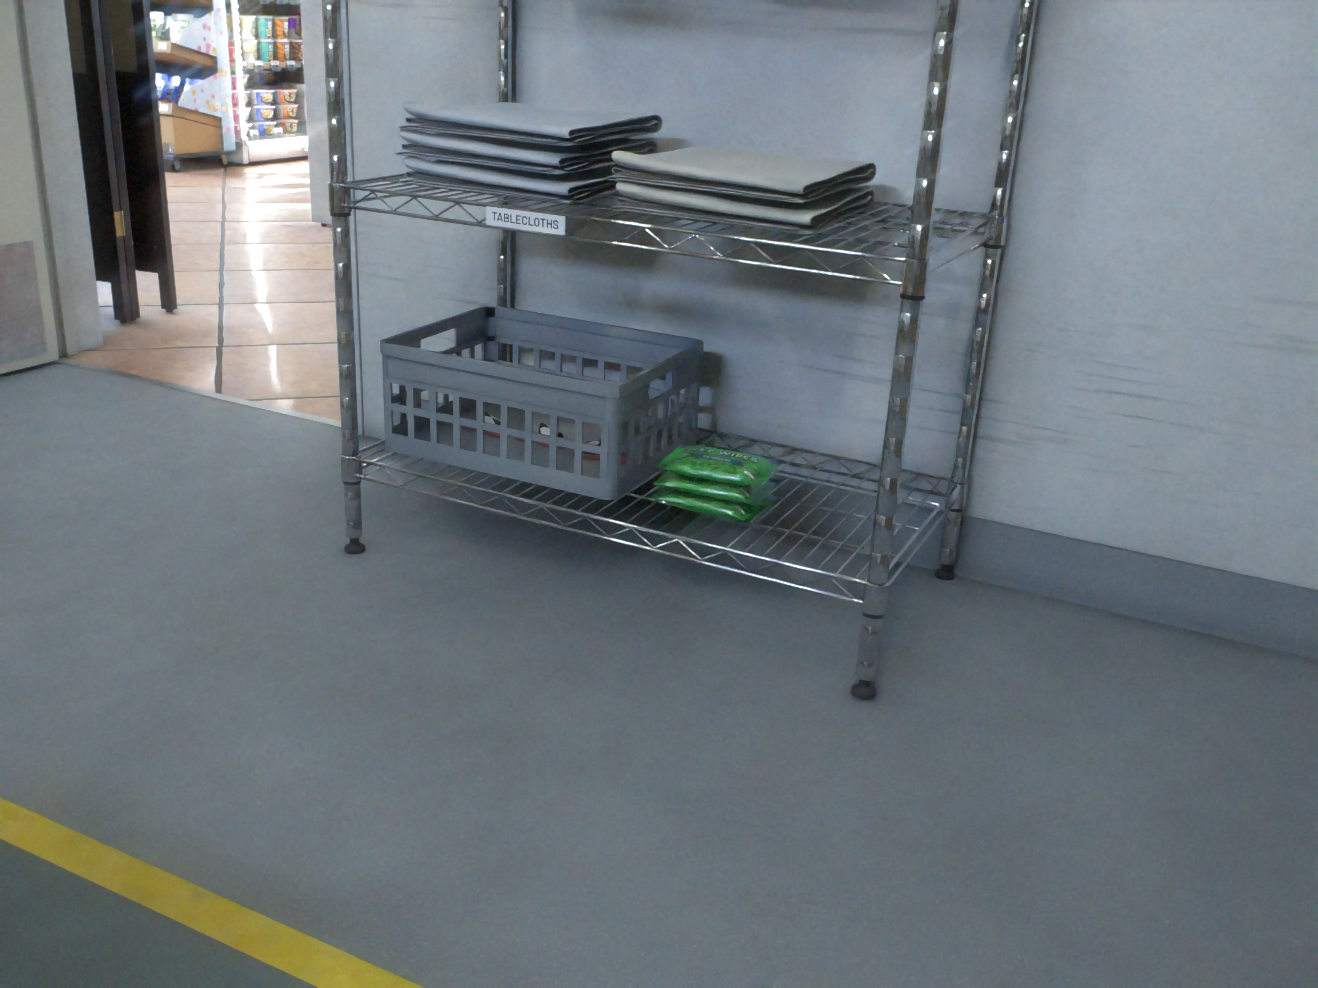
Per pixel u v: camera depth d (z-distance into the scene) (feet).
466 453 5.981
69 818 4.191
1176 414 5.690
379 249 7.467
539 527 6.713
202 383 8.845
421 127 5.635
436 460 6.075
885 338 6.207
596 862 4.110
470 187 5.558
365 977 3.576
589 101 6.546
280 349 9.784
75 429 7.813
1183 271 5.494
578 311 6.968
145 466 7.274
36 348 8.933
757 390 6.615
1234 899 4.092
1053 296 5.778
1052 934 3.891
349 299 5.828
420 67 6.951
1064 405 5.908
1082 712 5.168
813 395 6.477
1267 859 4.301
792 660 5.464
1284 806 4.604
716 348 6.649
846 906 3.966
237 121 19.765
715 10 6.091
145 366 9.169
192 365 9.252
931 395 6.189
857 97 5.908
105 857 4.010
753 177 4.945
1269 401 5.497
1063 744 4.929
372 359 7.753
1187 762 4.851
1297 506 5.576
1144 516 5.896
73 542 6.245
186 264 12.584
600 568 6.261
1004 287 5.867
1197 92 5.258
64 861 3.982
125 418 8.056
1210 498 5.735
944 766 4.742
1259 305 5.398
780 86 6.060
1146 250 5.537
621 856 4.145
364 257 7.537
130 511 6.645
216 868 3.990
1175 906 4.045
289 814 4.269
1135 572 5.983
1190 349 5.579
